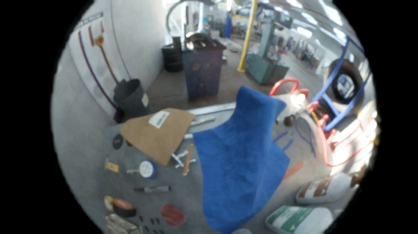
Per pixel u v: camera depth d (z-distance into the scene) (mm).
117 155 229
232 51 3462
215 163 247
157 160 250
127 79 1133
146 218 122
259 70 1940
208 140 301
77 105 275
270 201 185
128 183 182
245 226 138
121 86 934
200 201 195
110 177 167
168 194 195
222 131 303
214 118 353
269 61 1586
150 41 1466
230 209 129
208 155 273
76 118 262
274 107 180
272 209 165
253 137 187
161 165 247
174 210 153
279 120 368
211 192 177
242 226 139
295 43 7828
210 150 281
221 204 140
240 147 212
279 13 2218
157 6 1071
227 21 4493
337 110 450
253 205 135
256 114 205
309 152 278
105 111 738
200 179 236
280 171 241
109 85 764
